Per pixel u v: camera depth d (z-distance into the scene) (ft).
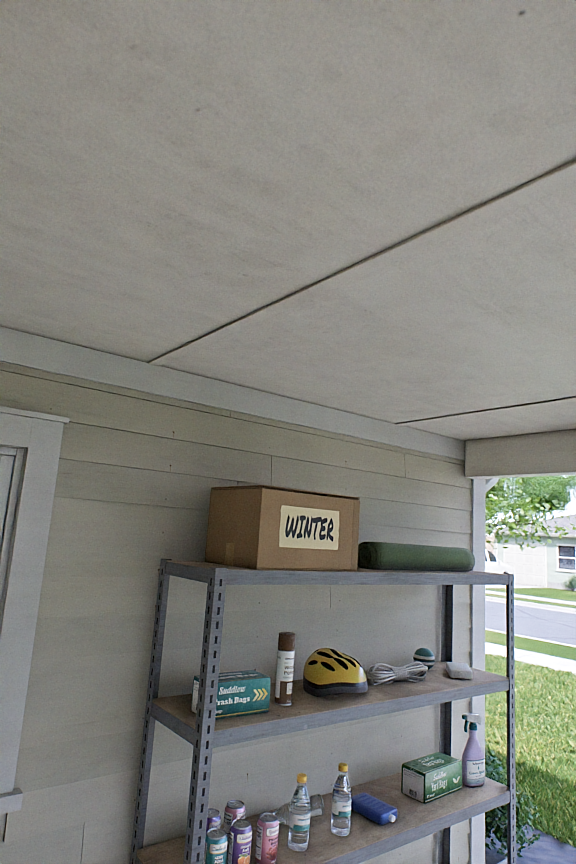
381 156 2.661
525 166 2.666
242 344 5.456
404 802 7.015
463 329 4.715
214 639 5.113
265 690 5.677
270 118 2.465
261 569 5.524
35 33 2.115
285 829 6.187
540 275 3.708
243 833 5.355
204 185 2.975
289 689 5.962
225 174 2.871
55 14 2.030
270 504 5.668
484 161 2.650
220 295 4.352
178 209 3.215
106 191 3.087
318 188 2.936
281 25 2.013
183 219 3.315
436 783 7.178
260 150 2.674
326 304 4.390
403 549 7.293
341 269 3.803
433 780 7.146
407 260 3.623
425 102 2.320
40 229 3.539
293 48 2.104
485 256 3.511
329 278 3.900
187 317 4.851
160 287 4.278
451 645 8.728
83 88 2.366
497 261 3.563
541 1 1.865
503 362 5.483
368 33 2.022
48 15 2.036
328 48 2.094
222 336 5.189
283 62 2.169
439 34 2.008
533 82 2.187
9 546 5.305
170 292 4.357
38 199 3.209
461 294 4.062
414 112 2.377
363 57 2.123
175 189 3.027
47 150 2.778
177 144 2.671
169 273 4.032
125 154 2.768
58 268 4.071
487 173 2.733
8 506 5.337
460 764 7.543
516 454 8.868
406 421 8.439
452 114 2.375
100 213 3.310
